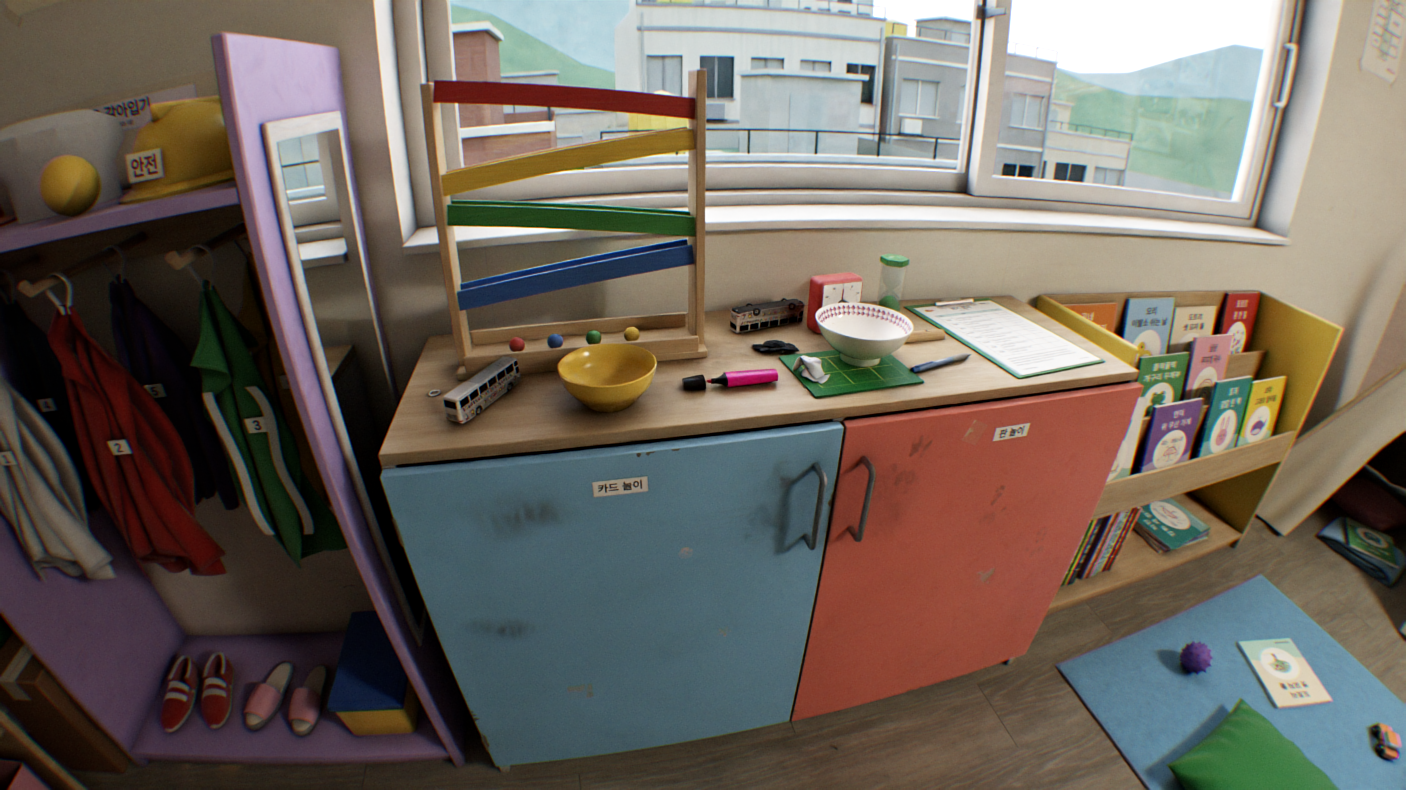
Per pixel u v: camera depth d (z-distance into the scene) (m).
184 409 0.816
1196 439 1.338
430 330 1.024
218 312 0.665
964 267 1.185
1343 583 1.340
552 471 0.727
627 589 0.849
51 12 0.604
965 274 1.193
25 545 0.702
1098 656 1.262
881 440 0.812
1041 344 0.981
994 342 0.984
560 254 1.011
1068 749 1.064
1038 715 1.150
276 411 0.744
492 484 0.719
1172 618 1.333
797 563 0.895
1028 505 0.963
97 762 0.881
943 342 0.990
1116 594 1.444
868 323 0.950
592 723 1.002
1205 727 1.035
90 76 0.672
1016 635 1.181
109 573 0.804
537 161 0.772
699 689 1.008
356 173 0.869
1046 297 1.226
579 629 0.871
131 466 0.709
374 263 0.945
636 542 0.809
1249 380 1.286
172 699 0.999
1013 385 0.851
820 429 0.783
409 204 0.989
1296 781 0.799
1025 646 1.220
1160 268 1.305
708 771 1.093
